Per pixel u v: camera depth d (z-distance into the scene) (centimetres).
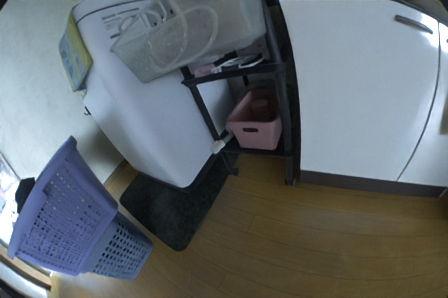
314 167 42.8
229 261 43.0
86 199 26.8
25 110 36.0
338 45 17.9
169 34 18.1
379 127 22.9
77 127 75.9
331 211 42.4
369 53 15.0
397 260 17.2
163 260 48.7
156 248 53.6
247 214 54.2
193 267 44.3
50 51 39.8
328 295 23.5
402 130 18.7
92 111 54.1
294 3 16.0
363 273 22.5
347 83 22.0
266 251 41.9
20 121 33.6
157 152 49.3
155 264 47.9
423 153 16.0
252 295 32.3
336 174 43.4
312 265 32.9
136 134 44.2
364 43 14.3
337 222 38.8
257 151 50.0
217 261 44.1
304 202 49.2
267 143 45.3
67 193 22.1
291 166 47.1
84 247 24.9
